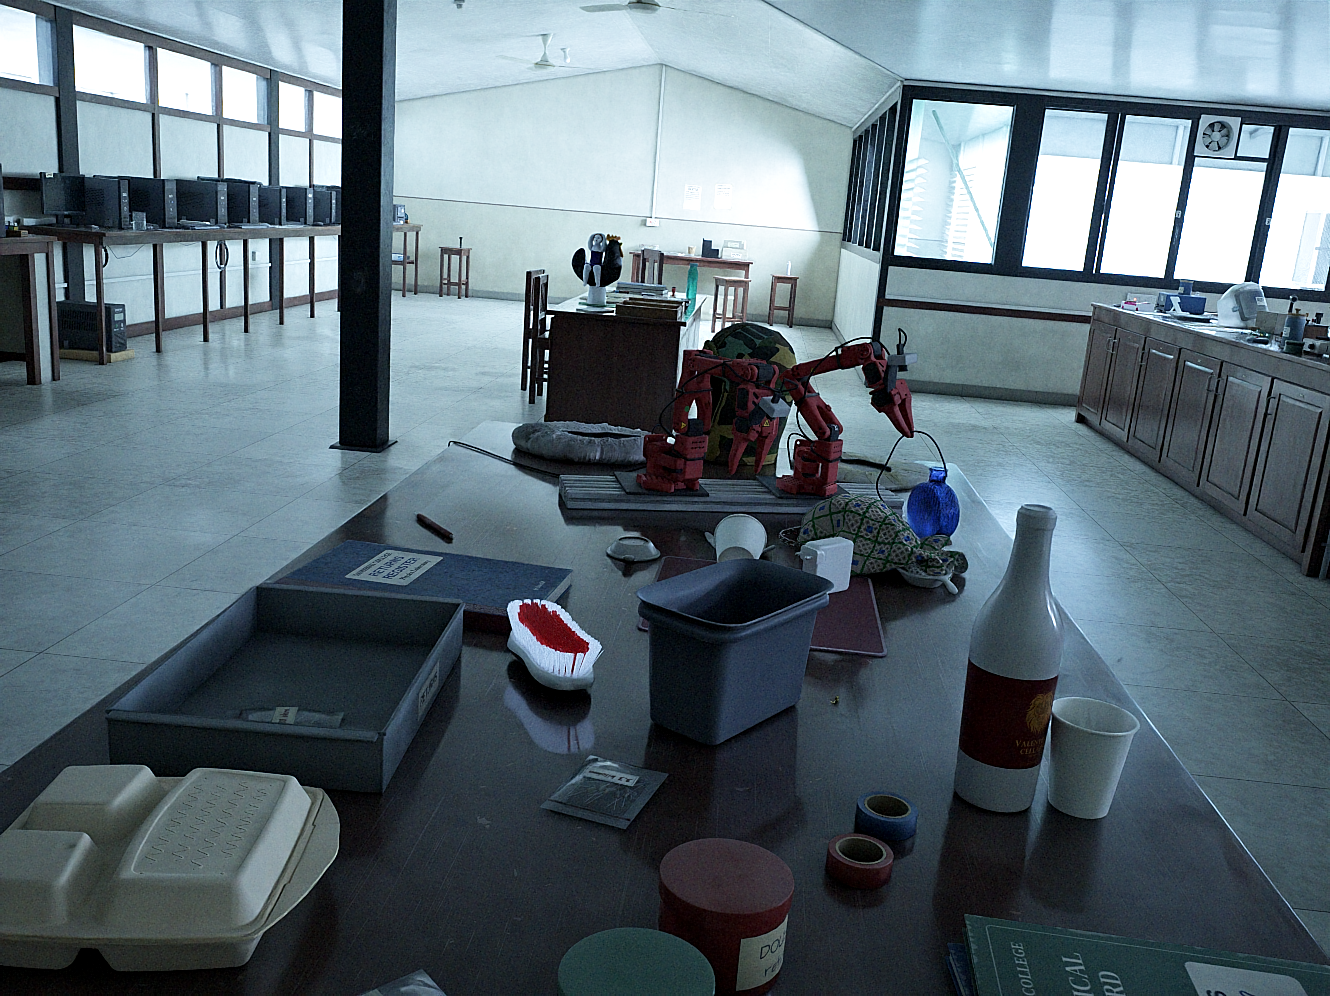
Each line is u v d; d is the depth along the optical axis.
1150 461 7.175
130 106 8.715
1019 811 1.074
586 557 1.732
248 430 6.118
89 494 4.709
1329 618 4.420
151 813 0.837
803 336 13.368
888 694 1.318
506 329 11.643
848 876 0.929
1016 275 9.292
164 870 0.770
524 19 10.264
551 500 2.041
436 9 9.381
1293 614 4.433
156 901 0.754
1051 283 9.298
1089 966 0.810
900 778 1.119
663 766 1.104
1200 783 2.962
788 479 2.117
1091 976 0.799
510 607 1.333
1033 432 8.085
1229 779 2.998
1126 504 6.079
